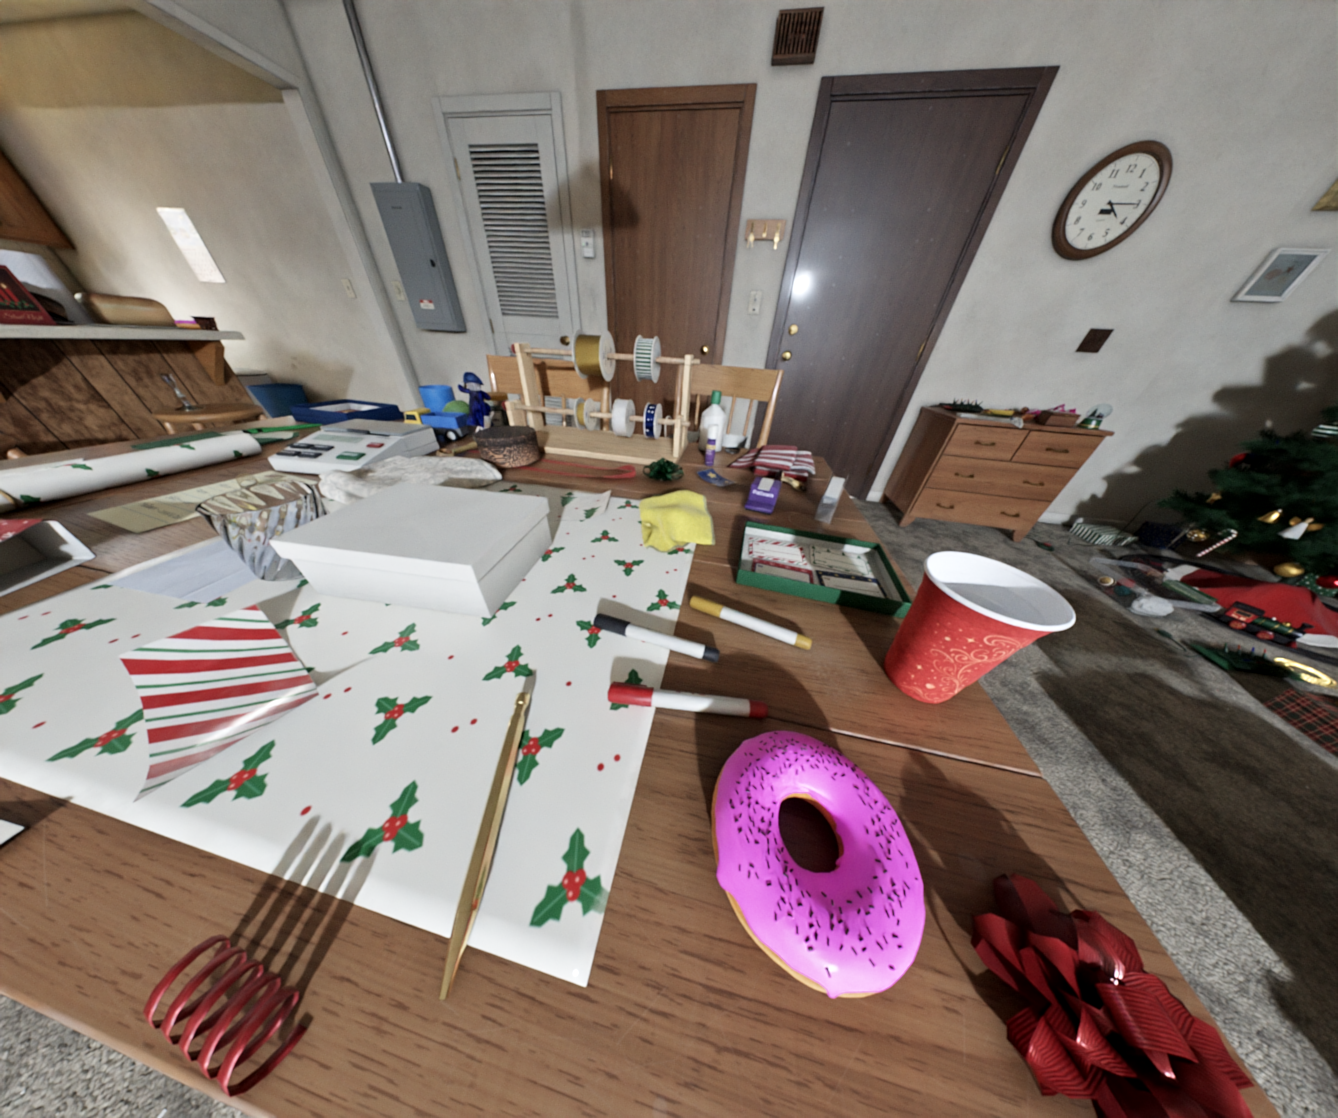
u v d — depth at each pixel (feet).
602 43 5.224
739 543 1.481
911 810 0.646
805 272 6.259
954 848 0.600
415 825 0.583
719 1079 0.399
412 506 1.141
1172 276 5.389
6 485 1.336
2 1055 1.631
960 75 4.718
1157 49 4.339
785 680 0.883
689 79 5.251
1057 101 4.702
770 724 0.778
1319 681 4.137
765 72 5.066
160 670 0.785
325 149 6.470
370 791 0.622
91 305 4.525
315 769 0.648
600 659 0.906
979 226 5.477
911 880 0.482
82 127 7.313
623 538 1.460
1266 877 2.487
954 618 0.691
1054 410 6.056
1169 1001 0.409
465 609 1.000
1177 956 2.124
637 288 6.927
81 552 1.131
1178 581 5.449
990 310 6.043
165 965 0.446
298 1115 0.367
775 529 1.501
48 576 1.061
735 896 0.474
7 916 0.474
